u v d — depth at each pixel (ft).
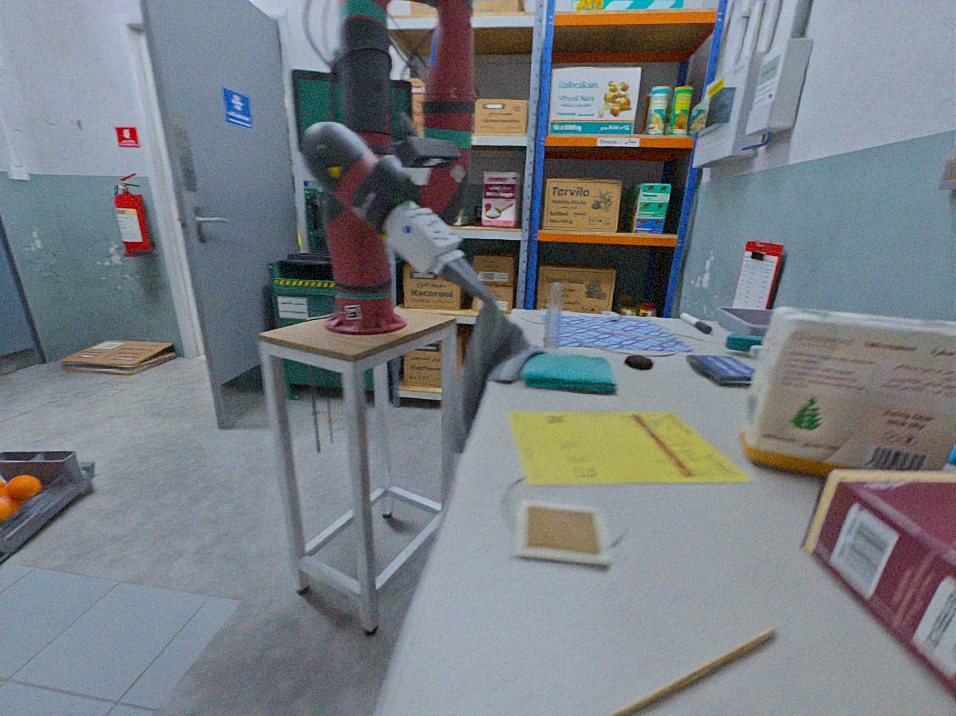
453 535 1.039
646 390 1.961
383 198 2.011
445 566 0.947
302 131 3.049
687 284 6.608
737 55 5.295
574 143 6.383
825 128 3.578
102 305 10.388
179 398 8.322
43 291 9.707
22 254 9.255
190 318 10.311
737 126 4.664
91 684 3.336
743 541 1.051
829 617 0.853
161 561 4.514
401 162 1.812
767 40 4.539
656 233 6.750
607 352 2.498
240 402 7.538
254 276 7.705
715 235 5.683
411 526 5.143
